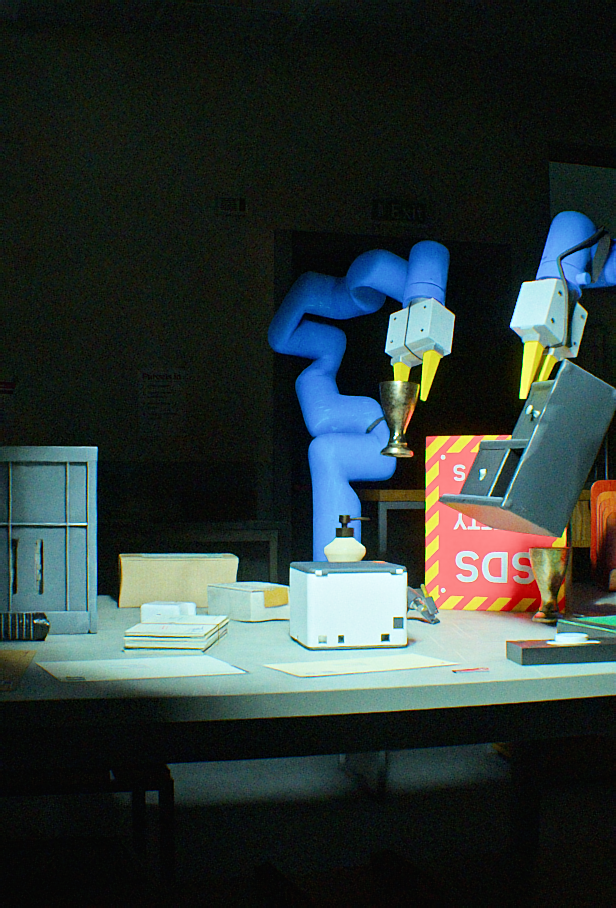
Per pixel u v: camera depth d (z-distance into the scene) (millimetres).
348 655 1629
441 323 2160
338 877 2415
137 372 5416
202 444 5490
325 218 5677
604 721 1526
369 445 2436
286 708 1343
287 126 5638
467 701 1403
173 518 5247
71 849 2822
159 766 2585
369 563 1773
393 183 5776
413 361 2200
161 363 5447
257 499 5554
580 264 1905
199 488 5481
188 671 1468
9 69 5283
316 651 1668
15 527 1823
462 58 5852
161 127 5471
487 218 5908
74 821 3560
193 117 5514
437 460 2235
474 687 1406
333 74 5708
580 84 6079
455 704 1399
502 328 5896
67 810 3682
